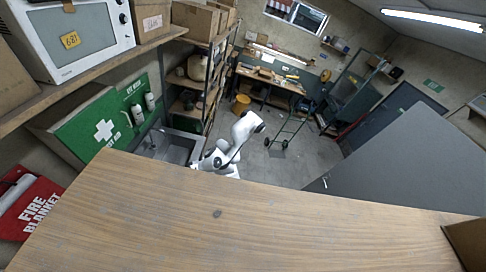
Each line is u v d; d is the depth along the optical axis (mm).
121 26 404
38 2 186
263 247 100
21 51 212
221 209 111
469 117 1414
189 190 113
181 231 93
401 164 829
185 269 79
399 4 1420
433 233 154
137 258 75
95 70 346
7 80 186
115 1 351
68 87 286
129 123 725
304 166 2893
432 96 1887
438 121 671
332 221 129
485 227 123
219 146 1126
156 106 1159
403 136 844
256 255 95
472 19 807
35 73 250
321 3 2419
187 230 94
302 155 3095
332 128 3881
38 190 406
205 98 1366
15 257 55
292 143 3263
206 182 122
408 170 784
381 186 927
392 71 2531
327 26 2694
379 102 2822
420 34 1915
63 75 281
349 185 1186
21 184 358
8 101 195
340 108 3330
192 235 93
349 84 3543
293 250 104
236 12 1998
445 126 638
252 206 119
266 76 3166
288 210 126
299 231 115
